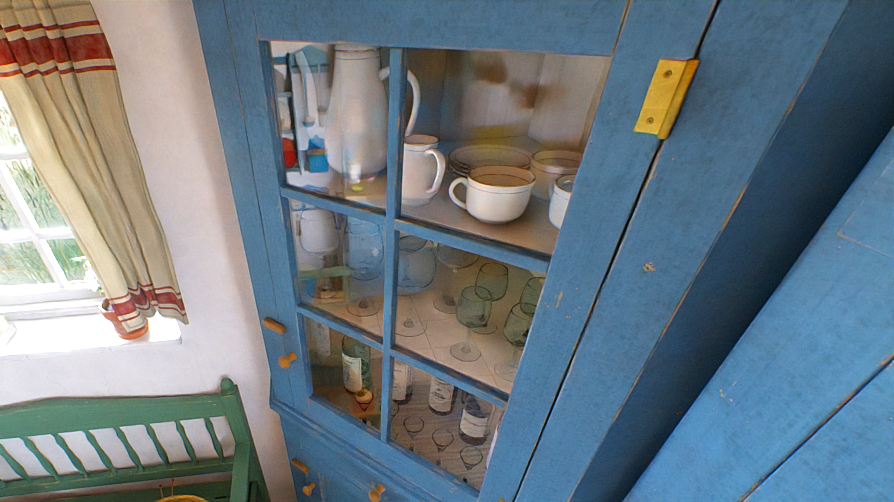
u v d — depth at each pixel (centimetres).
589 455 63.5
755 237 41.1
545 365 59.9
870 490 36.1
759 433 44.7
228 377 133.1
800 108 33.6
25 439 135.2
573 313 53.3
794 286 40.0
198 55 80.3
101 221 93.2
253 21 60.1
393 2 47.4
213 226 101.6
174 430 145.8
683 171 39.6
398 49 49.9
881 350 34.4
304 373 104.2
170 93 83.6
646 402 56.1
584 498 71.3
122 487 162.9
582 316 52.8
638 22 36.2
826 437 38.8
